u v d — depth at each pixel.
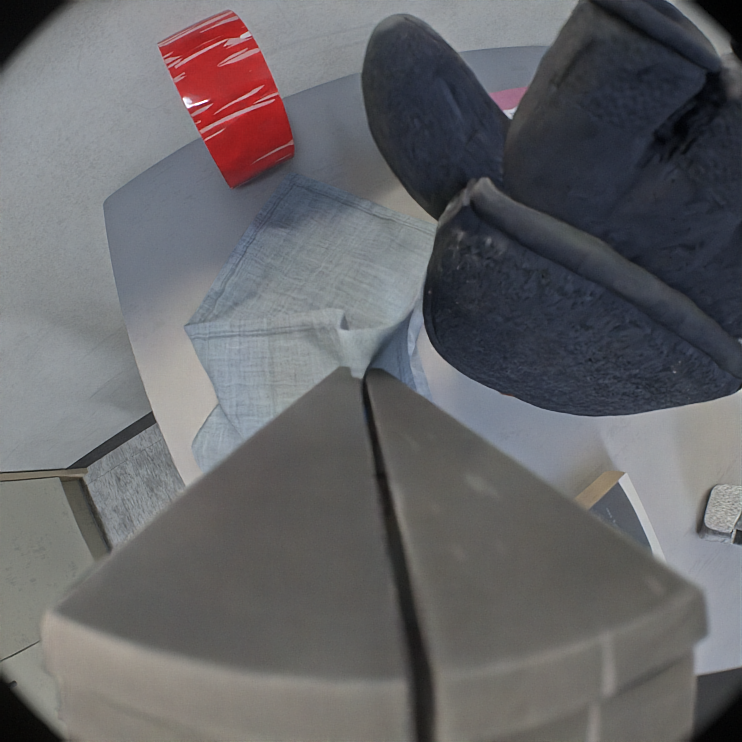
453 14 0.233
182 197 0.245
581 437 0.221
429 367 0.227
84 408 0.598
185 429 0.218
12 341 0.305
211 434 0.208
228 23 0.123
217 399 0.222
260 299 0.230
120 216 0.243
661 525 0.211
